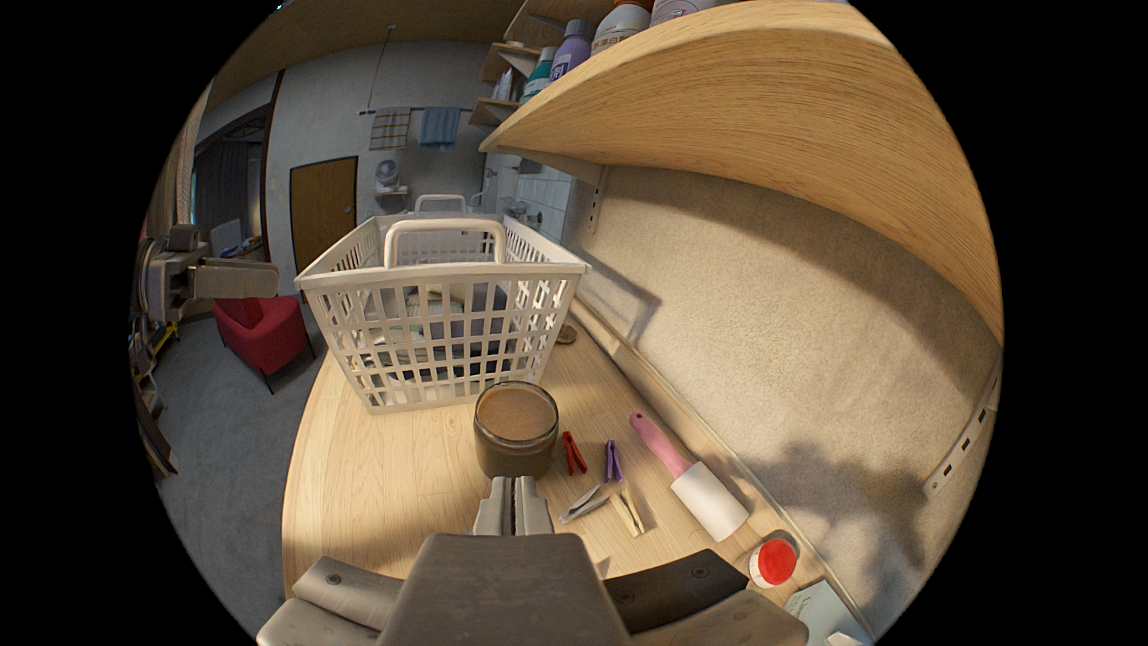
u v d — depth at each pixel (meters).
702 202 0.320
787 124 0.072
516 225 0.510
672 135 0.175
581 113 0.173
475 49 1.340
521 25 0.287
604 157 0.392
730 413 0.310
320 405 0.284
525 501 0.110
